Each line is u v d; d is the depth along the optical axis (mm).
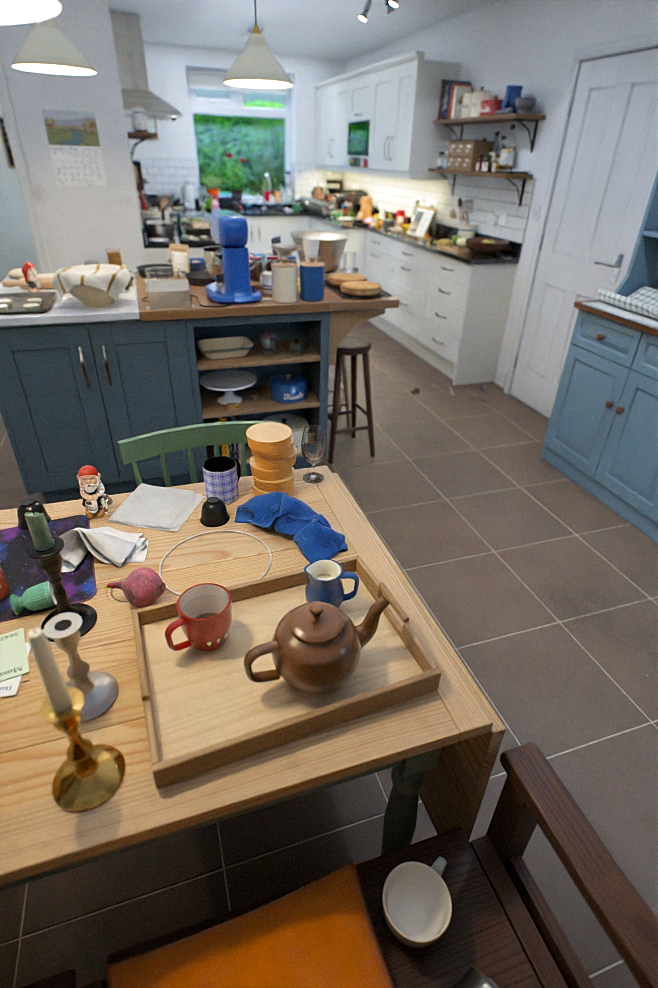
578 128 3075
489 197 3977
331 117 5741
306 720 786
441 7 3813
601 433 2709
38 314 2130
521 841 923
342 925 776
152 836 701
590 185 3066
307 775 755
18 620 985
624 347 2504
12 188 5707
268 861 1333
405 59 4115
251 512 1273
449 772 1034
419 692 867
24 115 3241
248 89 5972
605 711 1726
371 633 894
